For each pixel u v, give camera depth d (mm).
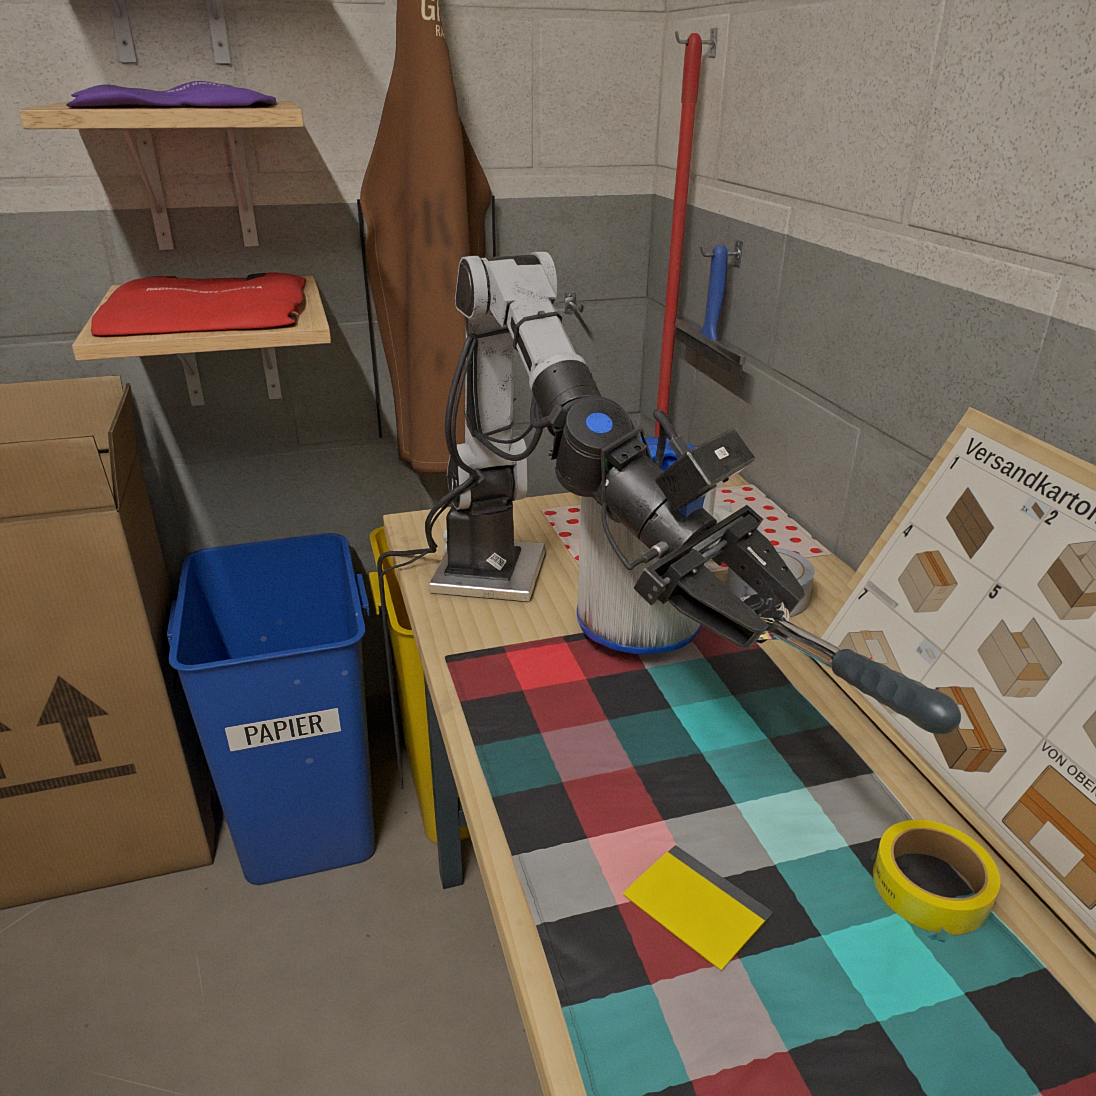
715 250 1381
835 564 1214
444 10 1429
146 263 1478
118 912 1633
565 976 655
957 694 842
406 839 1794
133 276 1481
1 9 1265
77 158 1378
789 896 721
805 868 747
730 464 670
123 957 1550
